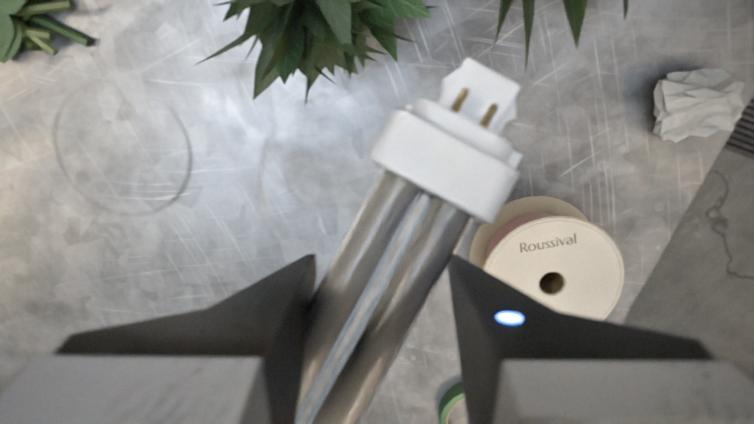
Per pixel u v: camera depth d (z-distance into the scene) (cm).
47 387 7.0
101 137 31.7
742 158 120.4
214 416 6.6
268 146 31.6
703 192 123.5
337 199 32.7
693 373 7.3
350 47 20.2
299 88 30.4
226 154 31.9
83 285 35.4
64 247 34.4
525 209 32.4
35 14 29.0
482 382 9.0
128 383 7.1
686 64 29.2
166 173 32.4
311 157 31.8
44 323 36.5
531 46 29.2
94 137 31.7
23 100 31.1
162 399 6.8
